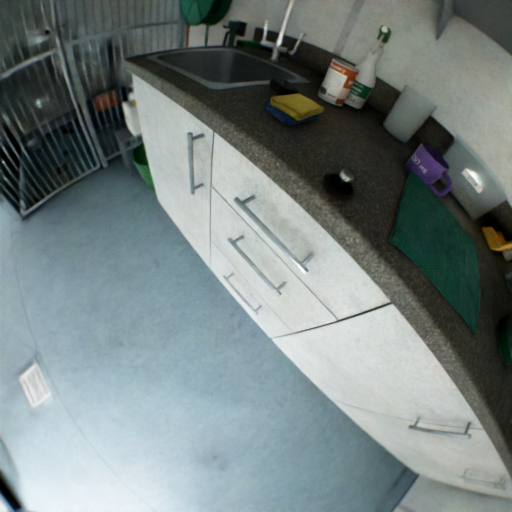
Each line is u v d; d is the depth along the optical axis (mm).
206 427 745
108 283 944
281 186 290
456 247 290
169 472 581
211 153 423
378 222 256
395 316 283
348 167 301
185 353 894
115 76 1497
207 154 437
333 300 391
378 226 252
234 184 426
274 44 512
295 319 582
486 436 177
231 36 665
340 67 354
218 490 579
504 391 170
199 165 495
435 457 378
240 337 991
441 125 417
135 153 1108
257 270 494
